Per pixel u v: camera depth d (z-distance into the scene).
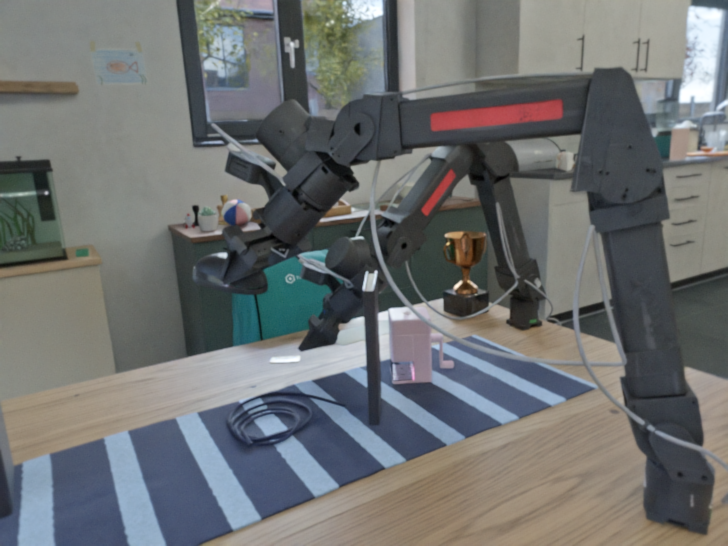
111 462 0.719
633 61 3.499
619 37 3.393
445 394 0.858
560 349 1.022
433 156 0.987
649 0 3.468
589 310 3.440
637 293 0.519
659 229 0.501
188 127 2.542
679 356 0.521
